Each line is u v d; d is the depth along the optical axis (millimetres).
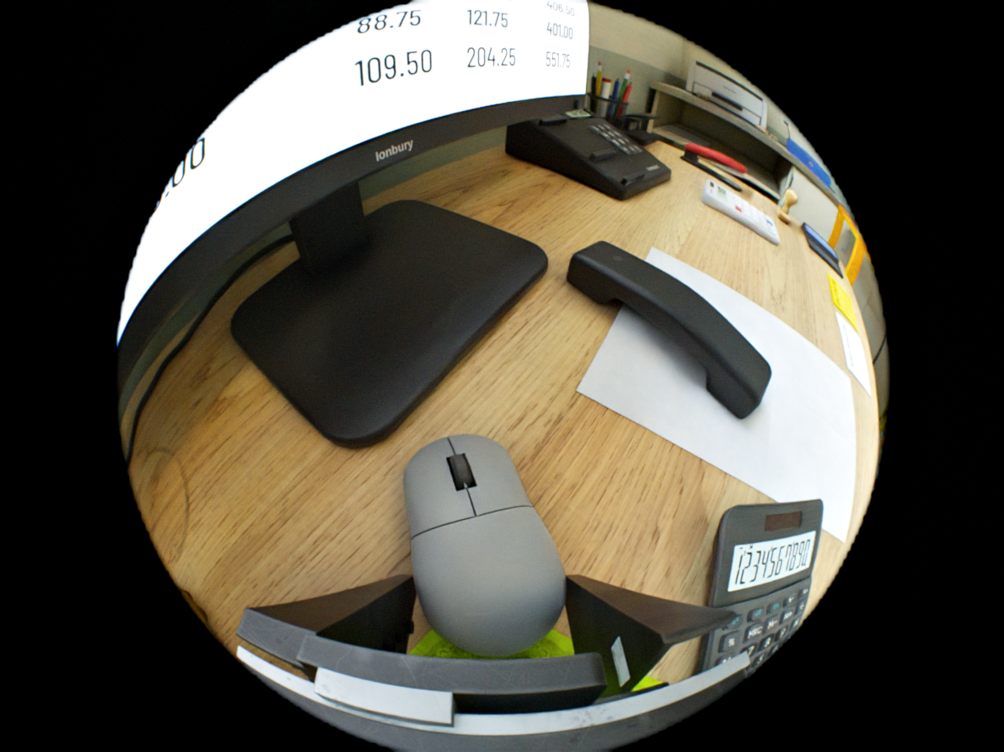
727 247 356
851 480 180
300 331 216
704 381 229
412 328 223
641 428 205
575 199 372
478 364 225
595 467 190
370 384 196
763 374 197
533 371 224
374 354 209
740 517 144
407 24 96
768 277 333
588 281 255
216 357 213
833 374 251
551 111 252
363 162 144
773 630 108
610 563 159
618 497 180
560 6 149
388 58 109
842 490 176
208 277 104
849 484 178
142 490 135
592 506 176
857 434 210
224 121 63
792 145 676
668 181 462
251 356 203
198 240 90
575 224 336
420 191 362
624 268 240
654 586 151
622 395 218
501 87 186
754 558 136
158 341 239
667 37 689
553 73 218
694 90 861
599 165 376
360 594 86
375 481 176
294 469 174
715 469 191
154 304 80
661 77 920
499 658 125
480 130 199
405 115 144
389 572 149
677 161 552
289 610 55
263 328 216
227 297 251
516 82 193
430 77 138
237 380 203
